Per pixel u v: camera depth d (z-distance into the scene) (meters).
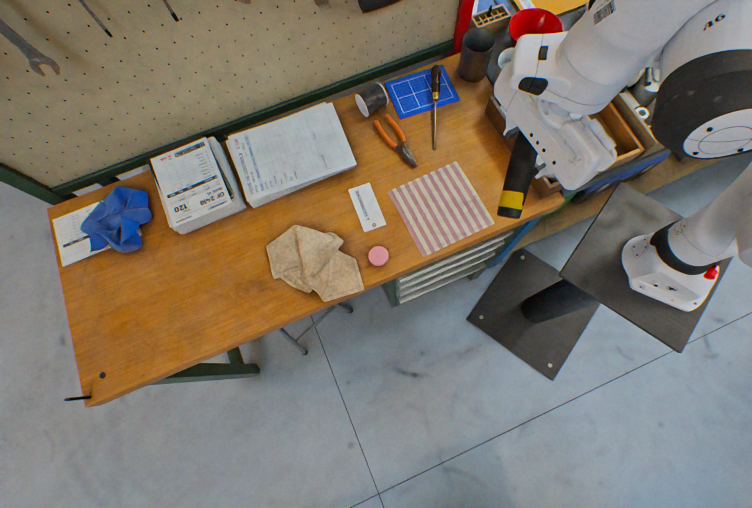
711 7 0.301
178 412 1.593
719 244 0.672
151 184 0.929
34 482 1.529
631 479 1.484
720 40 0.285
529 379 1.598
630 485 1.479
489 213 0.887
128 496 1.507
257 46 0.796
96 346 0.820
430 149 0.939
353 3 0.797
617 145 0.925
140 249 0.881
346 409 1.583
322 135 0.924
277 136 0.926
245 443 1.553
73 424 1.589
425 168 0.924
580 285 0.887
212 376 1.217
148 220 0.884
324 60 0.900
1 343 1.692
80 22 0.626
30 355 1.674
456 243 0.868
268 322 0.826
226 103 0.895
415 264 0.856
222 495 1.501
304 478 1.511
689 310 0.856
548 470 1.500
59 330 1.703
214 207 0.837
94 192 0.926
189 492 1.507
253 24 0.749
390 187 0.912
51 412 1.604
